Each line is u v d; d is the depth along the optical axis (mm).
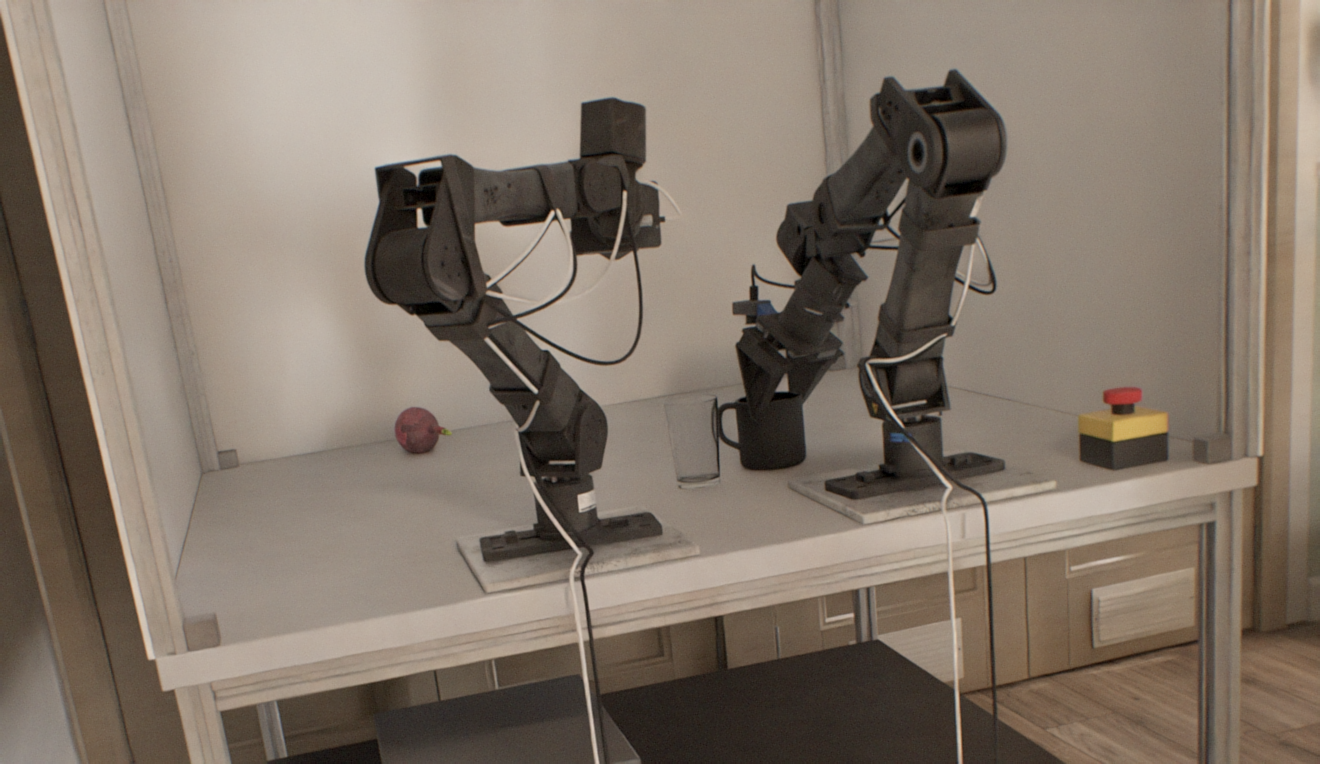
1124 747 2562
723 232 2394
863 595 2584
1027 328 1910
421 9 2196
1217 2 1430
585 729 1914
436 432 2151
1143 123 1583
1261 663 2862
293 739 2535
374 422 2345
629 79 2294
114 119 1886
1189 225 1537
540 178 1343
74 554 2335
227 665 1304
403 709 2084
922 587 2811
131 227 1842
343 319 2291
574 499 1431
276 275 2250
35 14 1131
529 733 1926
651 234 1582
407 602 1364
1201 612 1571
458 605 1339
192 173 2183
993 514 1442
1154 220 1595
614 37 2272
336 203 2242
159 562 1266
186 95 2152
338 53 2185
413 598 1375
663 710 2399
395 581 1448
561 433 1403
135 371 1570
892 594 2797
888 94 1359
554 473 1434
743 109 2348
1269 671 2817
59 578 2334
